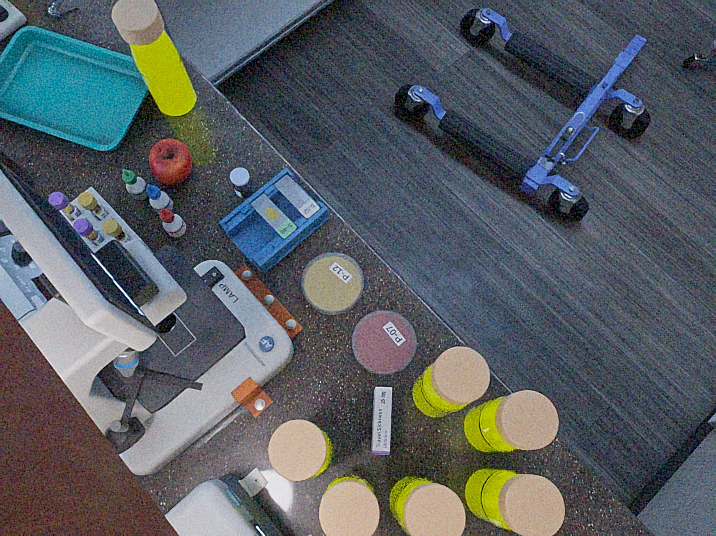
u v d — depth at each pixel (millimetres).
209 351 615
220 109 933
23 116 923
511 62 2041
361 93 1996
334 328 824
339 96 1992
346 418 785
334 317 829
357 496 571
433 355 813
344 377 802
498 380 803
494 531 744
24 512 115
